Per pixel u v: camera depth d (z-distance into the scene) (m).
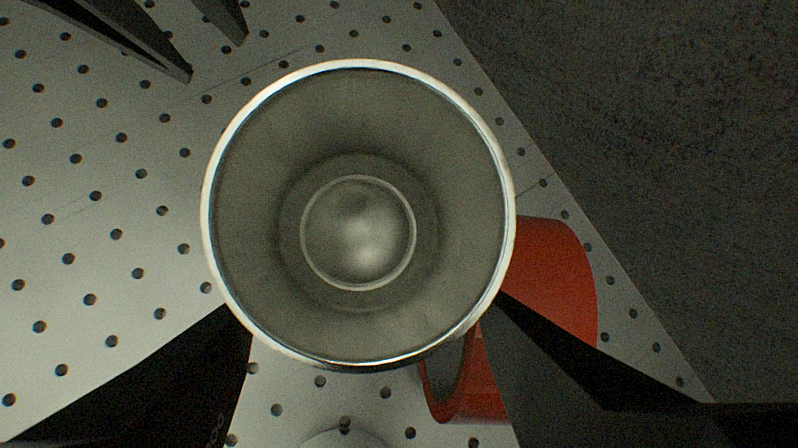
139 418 0.071
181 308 0.245
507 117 0.312
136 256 0.248
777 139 0.178
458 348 0.251
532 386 0.095
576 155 0.282
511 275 0.179
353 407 0.248
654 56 0.205
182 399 0.083
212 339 0.095
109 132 0.262
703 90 0.194
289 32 0.299
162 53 0.108
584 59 0.240
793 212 0.187
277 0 0.303
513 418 0.106
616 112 0.240
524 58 0.277
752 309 0.228
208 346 0.093
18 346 0.226
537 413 0.094
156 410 0.075
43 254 0.239
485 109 0.311
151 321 0.241
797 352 0.218
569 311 0.179
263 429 0.237
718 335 0.257
